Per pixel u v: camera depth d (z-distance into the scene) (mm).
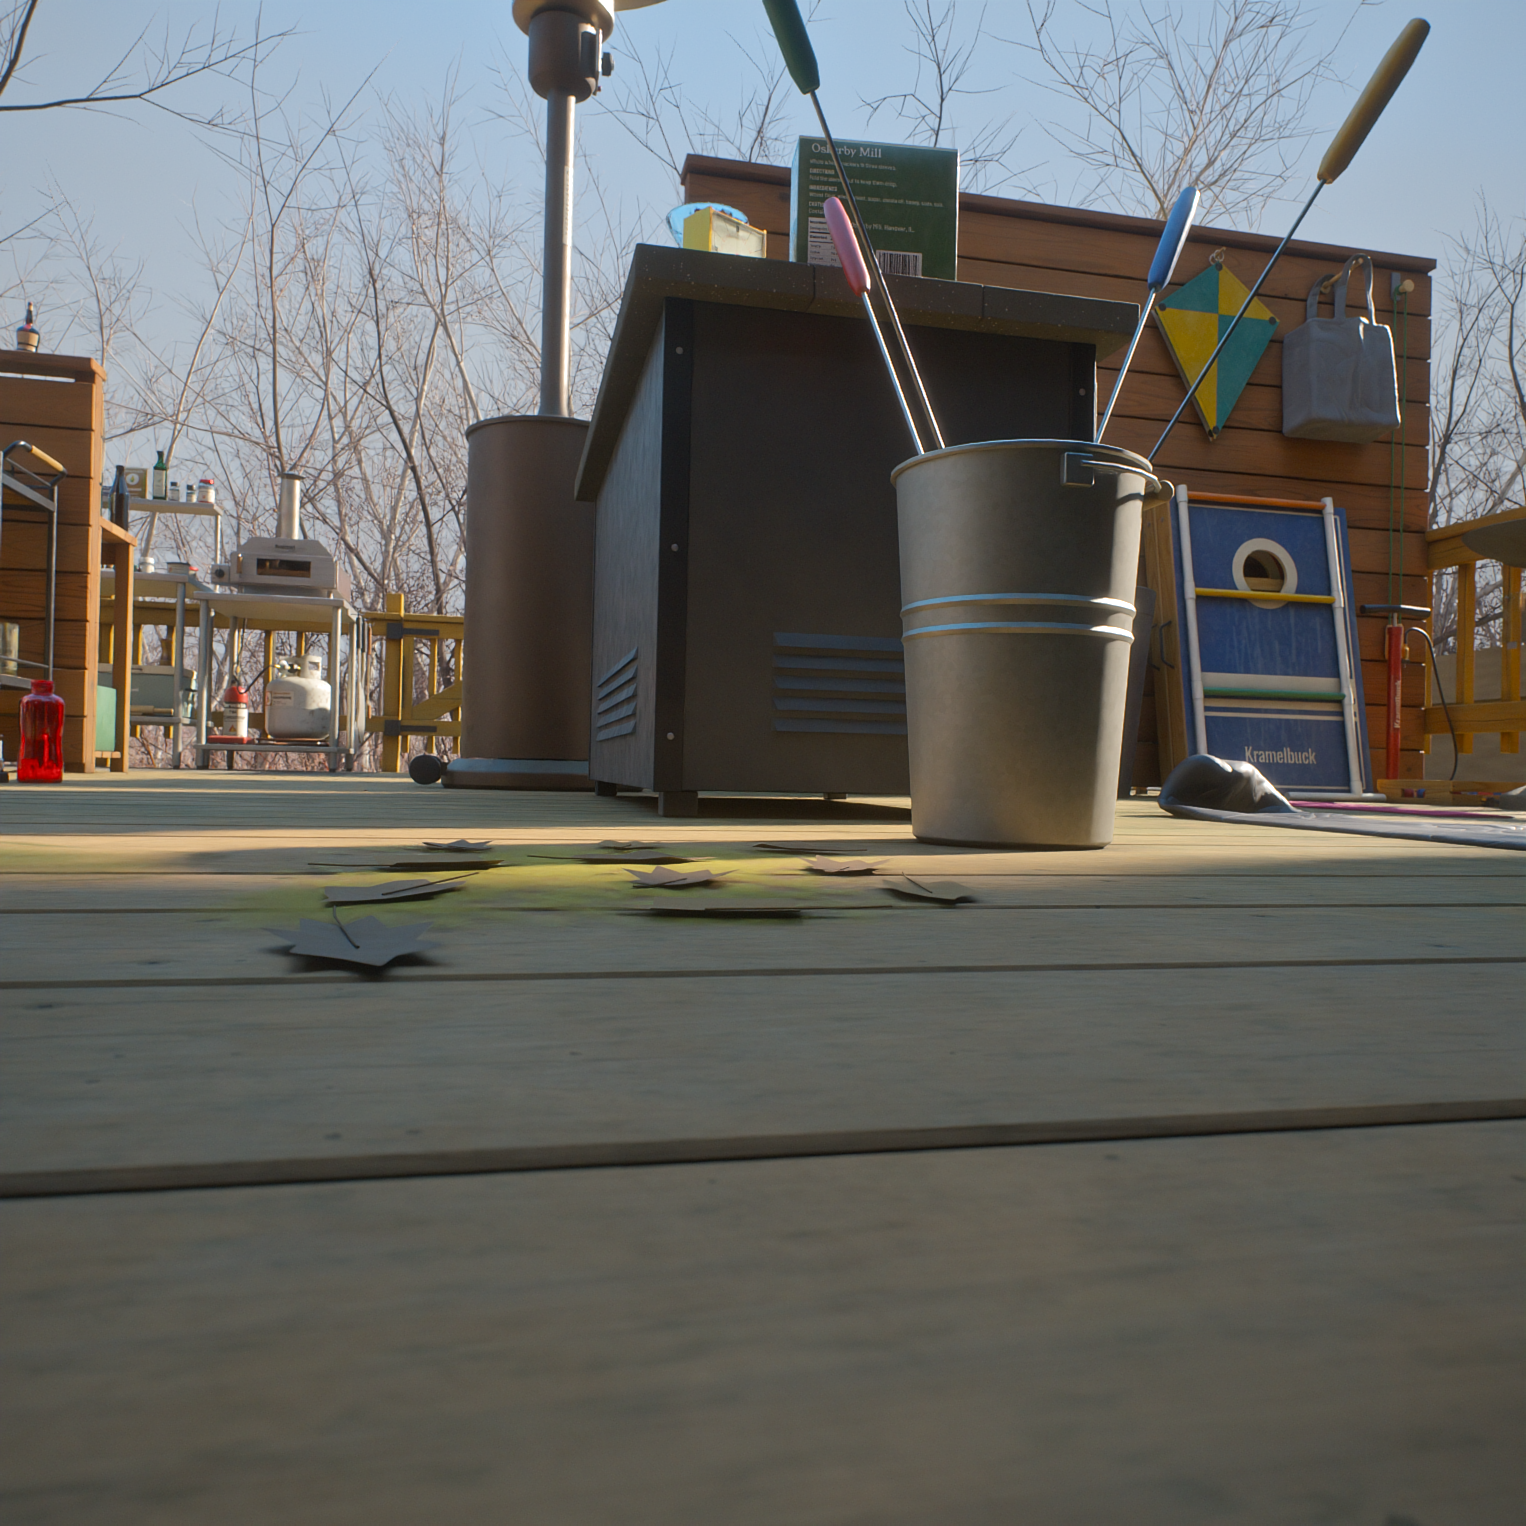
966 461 884
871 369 1367
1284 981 327
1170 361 3699
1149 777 3677
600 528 2181
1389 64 909
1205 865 759
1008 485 872
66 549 3535
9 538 3501
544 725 2549
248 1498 88
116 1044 226
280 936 336
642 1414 101
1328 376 3650
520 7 2693
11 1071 205
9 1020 244
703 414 1323
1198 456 3720
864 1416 102
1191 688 3434
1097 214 3623
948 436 1388
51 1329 114
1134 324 1399
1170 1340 117
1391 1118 201
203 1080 202
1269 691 3461
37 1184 155
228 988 283
